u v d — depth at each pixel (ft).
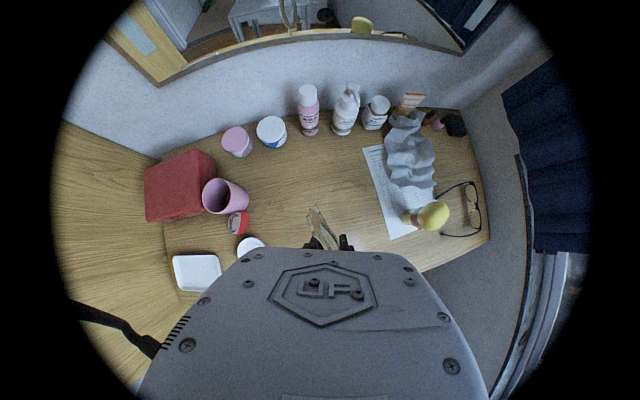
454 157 1.378
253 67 0.765
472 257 1.680
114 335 0.386
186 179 0.974
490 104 1.076
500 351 0.864
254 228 1.239
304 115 1.015
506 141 1.025
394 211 1.293
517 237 1.010
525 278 0.806
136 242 0.935
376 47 0.740
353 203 1.288
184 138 1.215
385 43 0.705
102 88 0.327
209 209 0.951
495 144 1.170
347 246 0.444
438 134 1.394
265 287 0.186
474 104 1.281
